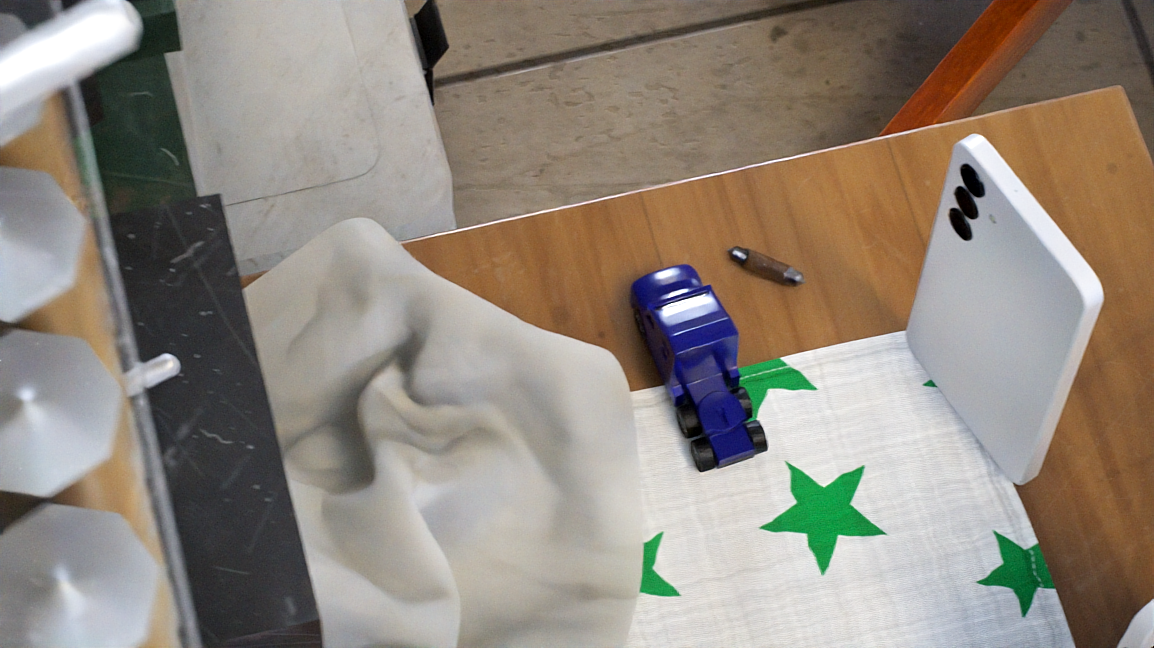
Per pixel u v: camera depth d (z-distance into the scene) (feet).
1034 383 3.793
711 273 4.156
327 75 6.586
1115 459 4.047
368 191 6.469
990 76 7.396
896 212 4.203
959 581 3.962
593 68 7.745
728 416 3.994
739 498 4.007
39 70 0.692
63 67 0.691
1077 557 3.984
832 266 4.164
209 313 1.839
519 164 7.619
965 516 4.002
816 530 3.989
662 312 4.005
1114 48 7.801
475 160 7.621
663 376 4.047
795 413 4.062
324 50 6.614
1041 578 3.966
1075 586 3.966
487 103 7.694
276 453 1.800
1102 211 4.210
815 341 4.114
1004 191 3.596
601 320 4.121
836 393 4.076
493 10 7.814
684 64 7.755
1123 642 3.445
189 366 1.823
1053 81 7.755
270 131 6.523
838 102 7.715
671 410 4.061
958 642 3.925
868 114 7.702
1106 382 4.096
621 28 7.798
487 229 4.179
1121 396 4.087
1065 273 3.558
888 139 4.253
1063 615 3.944
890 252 4.176
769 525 3.991
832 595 3.950
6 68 0.694
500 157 7.626
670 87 7.725
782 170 4.228
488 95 7.704
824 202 4.208
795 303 4.139
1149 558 3.986
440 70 7.733
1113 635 3.938
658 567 3.962
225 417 1.810
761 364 4.093
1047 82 7.753
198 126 6.525
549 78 7.729
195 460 1.797
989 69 7.346
